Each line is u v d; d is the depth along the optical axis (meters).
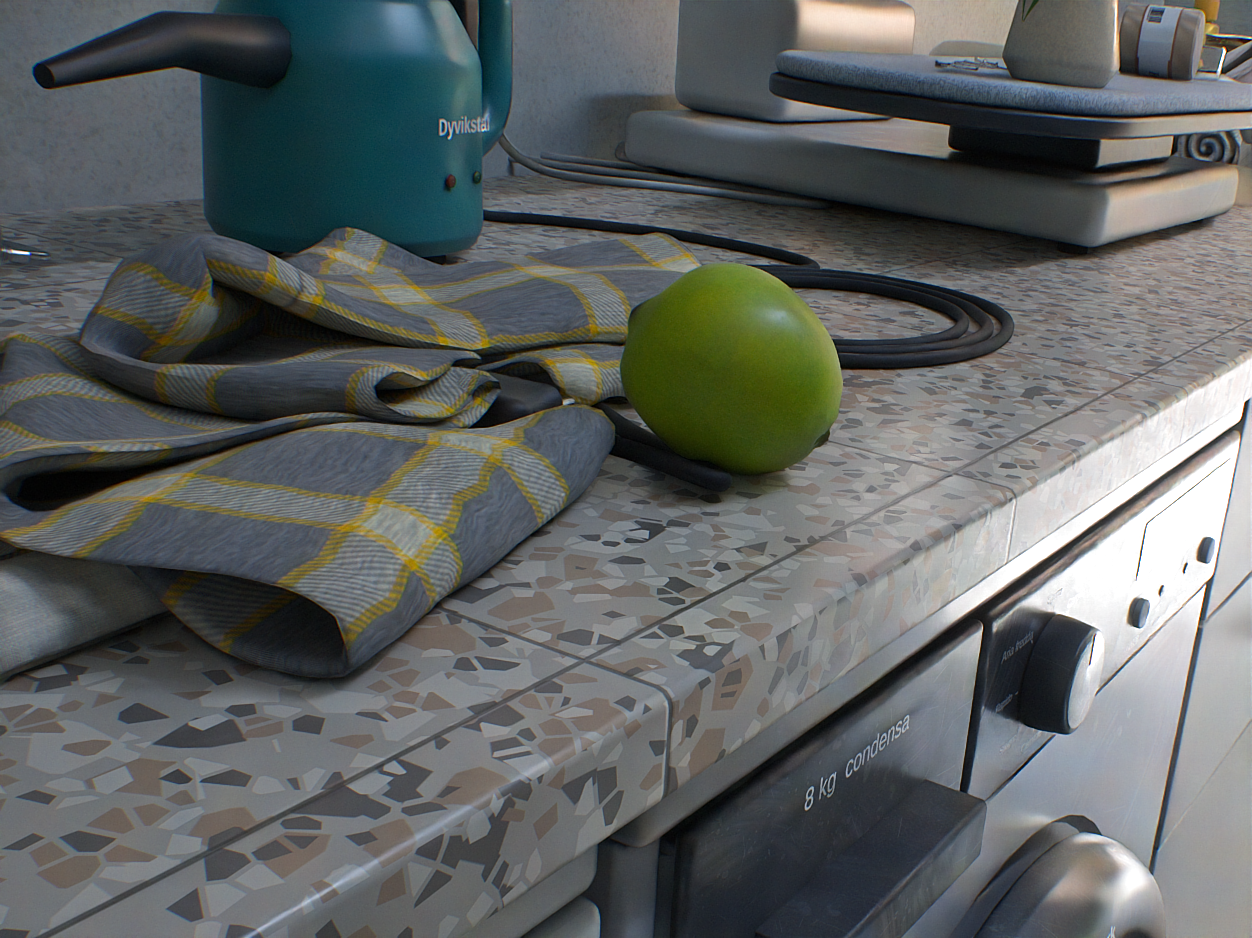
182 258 0.448
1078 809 0.789
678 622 0.370
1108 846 0.762
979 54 1.552
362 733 0.302
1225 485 0.882
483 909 0.291
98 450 0.342
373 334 0.497
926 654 0.535
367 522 0.342
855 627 0.413
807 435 0.464
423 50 0.697
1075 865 0.715
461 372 0.466
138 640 0.330
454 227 0.737
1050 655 0.627
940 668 0.540
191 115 0.893
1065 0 0.891
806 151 1.070
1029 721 0.639
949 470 0.515
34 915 0.237
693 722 0.346
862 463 0.512
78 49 0.576
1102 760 0.808
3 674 0.305
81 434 0.390
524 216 0.894
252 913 0.243
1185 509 0.809
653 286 0.580
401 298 0.549
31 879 0.246
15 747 0.283
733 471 0.473
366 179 0.696
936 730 0.553
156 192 0.885
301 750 0.293
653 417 0.460
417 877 0.271
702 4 1.146
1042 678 0.626
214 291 0.465
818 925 0.463
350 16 0.679
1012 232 1.018
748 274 0.461
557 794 0.304
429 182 0.716
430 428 0.413
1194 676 0.969
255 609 0.337
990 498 0.491
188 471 0.356
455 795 0.284
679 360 0.446
